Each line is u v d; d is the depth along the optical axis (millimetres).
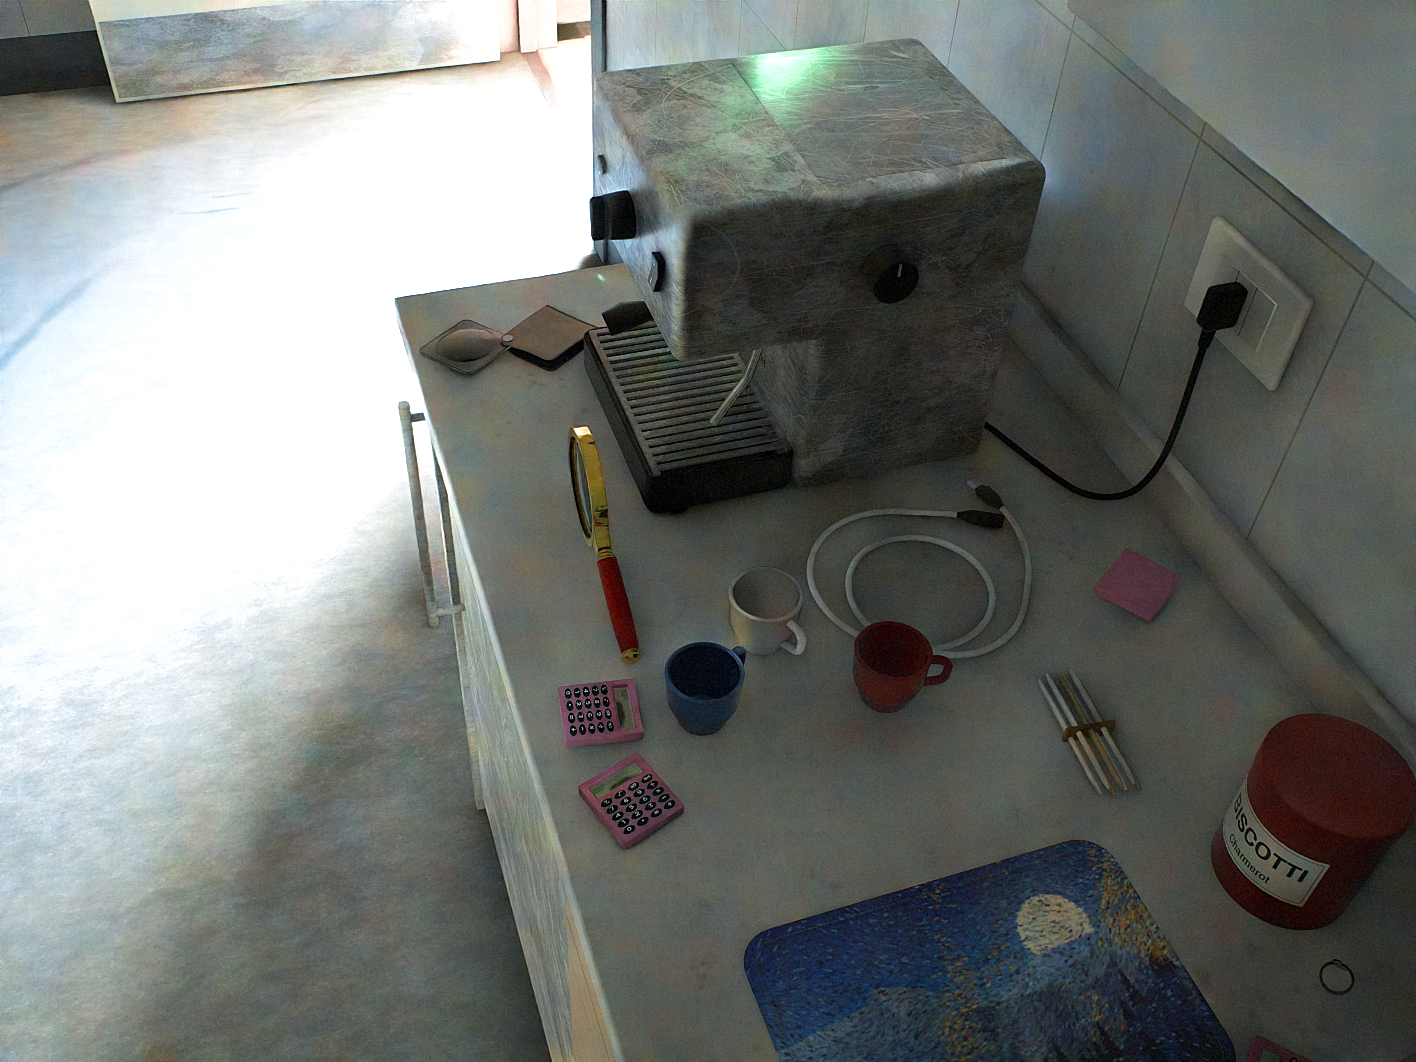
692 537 1148
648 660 1048
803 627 1079
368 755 2063
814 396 1107
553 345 1304
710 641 1065
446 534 1605
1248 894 902
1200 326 1044
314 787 2018
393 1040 1746
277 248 3041
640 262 1074
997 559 1143
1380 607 975
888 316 1072
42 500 2432
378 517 2435
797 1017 843
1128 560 1132
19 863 1907
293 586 2306
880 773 981
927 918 896
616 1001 848
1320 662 1024
